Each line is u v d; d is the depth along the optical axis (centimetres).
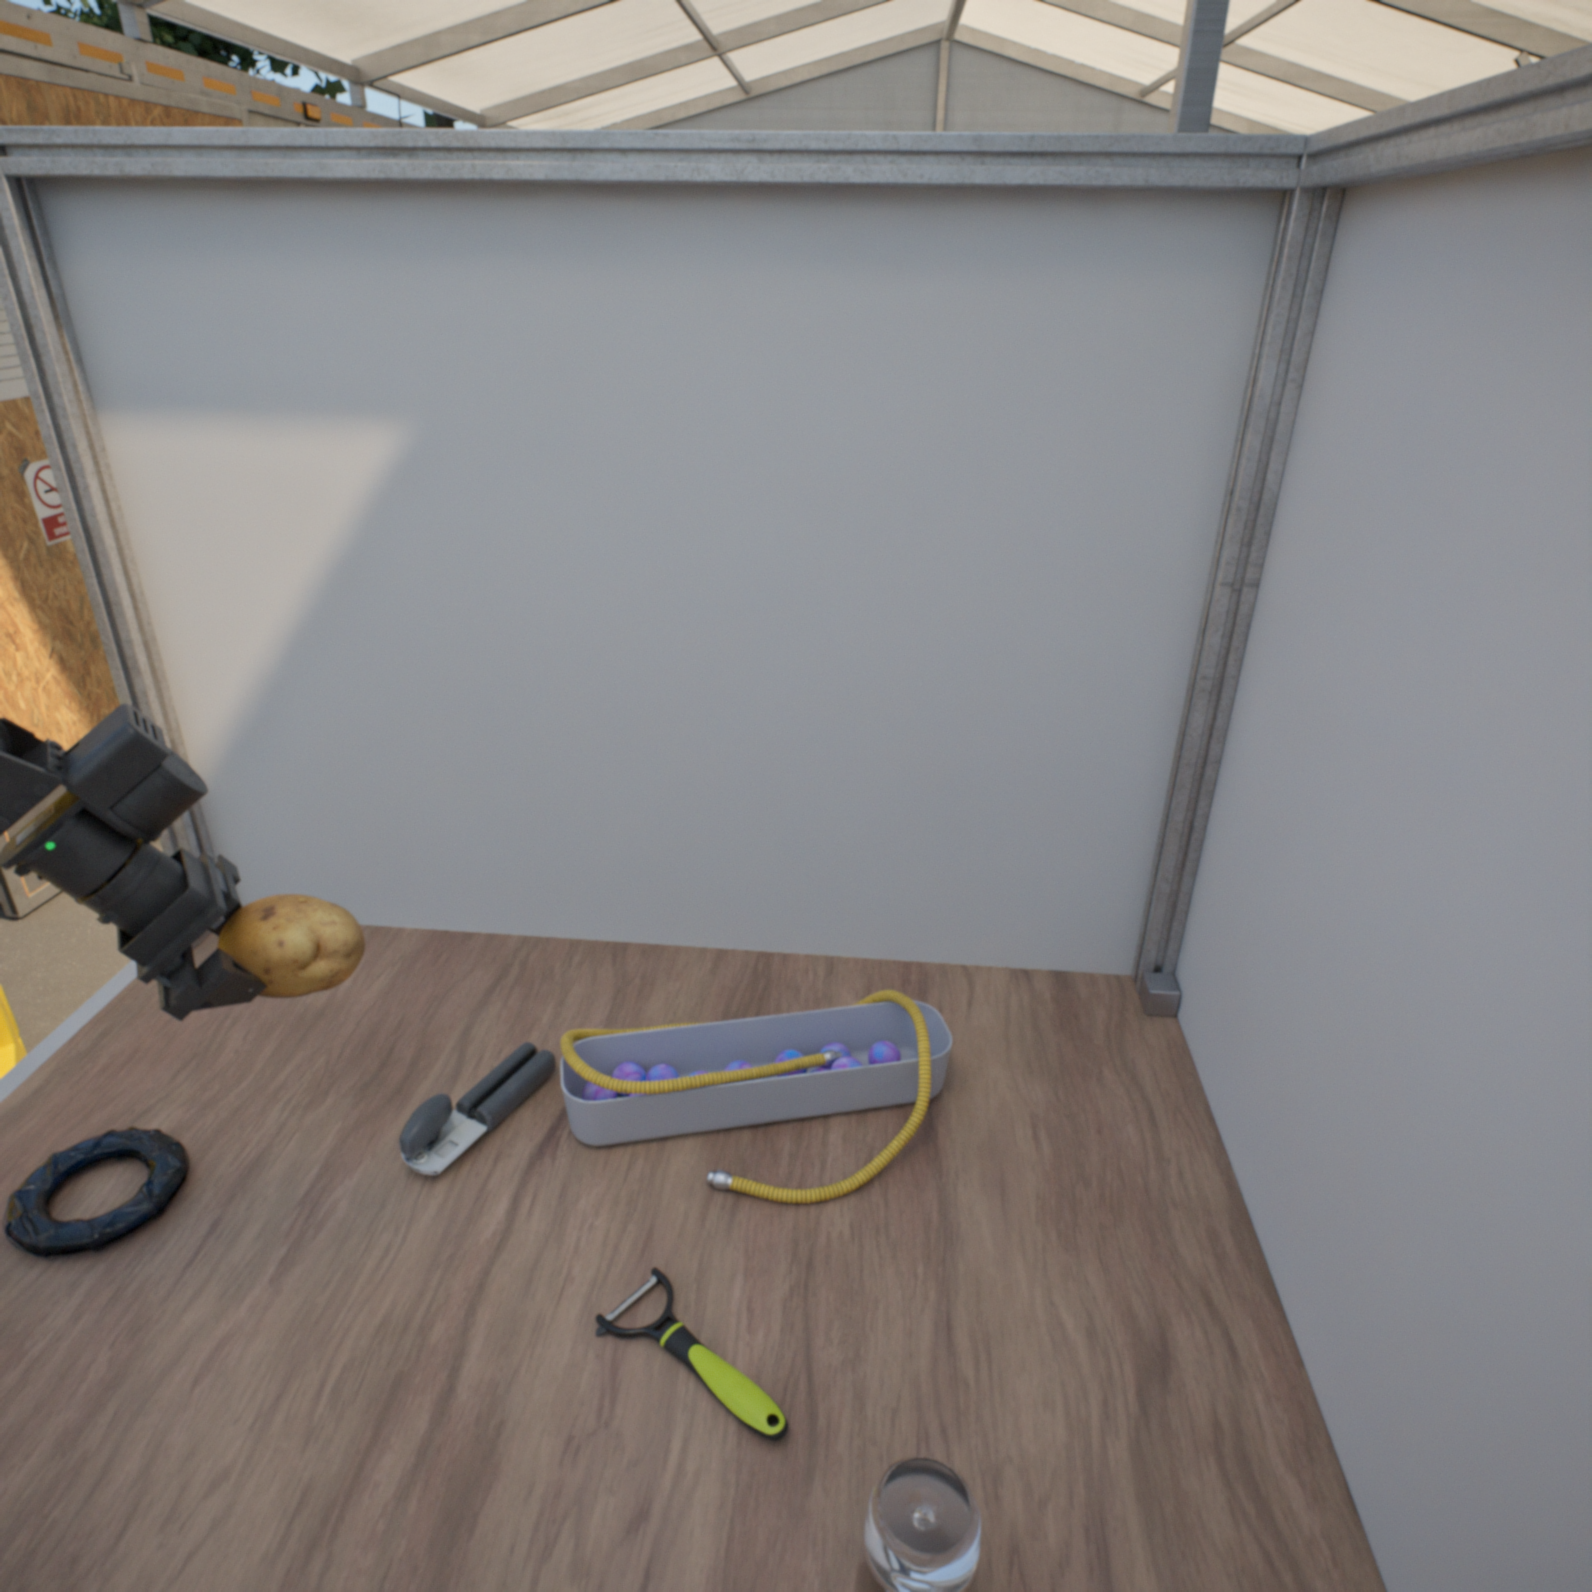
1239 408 103.3
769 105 731.1
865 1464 78.9
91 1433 80.2
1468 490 69.2
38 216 104.9
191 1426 80.8
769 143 93.6
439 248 103.6
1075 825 125.2
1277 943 97.1
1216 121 715.1
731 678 120.9
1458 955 67.3
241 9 366.6
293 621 122.8
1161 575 111.2
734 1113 107.3
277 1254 94.8
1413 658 75.1
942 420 106.4
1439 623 71.9
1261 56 561.7
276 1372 84.8
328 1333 87.9
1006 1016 126.3
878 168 93.7
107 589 118.8
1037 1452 79.9
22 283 104.9
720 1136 108.3
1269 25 508.3
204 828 136.3
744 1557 73.2
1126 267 98.8
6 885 270.1
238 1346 86.7
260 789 133.5
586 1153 106.0
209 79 355.1
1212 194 95.6
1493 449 66.5
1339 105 609.7
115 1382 83.8
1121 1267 94.8
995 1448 80.1
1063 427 105.6
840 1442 80.4
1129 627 114.0
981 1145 107.7
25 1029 237.4
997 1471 78.6
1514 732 62.7
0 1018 212.1
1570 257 59.9
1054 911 130.7
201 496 117.1
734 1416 82.1
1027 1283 93.2
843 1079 108.0
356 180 100.3
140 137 98.1
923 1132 109.2
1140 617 113.4
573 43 506.9
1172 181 92.1
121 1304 90.1
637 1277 93.2
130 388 112.5
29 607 269.0
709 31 547.6
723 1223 98.5
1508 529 64.5
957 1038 122.6
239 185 102.7
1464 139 64.4
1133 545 110.1
